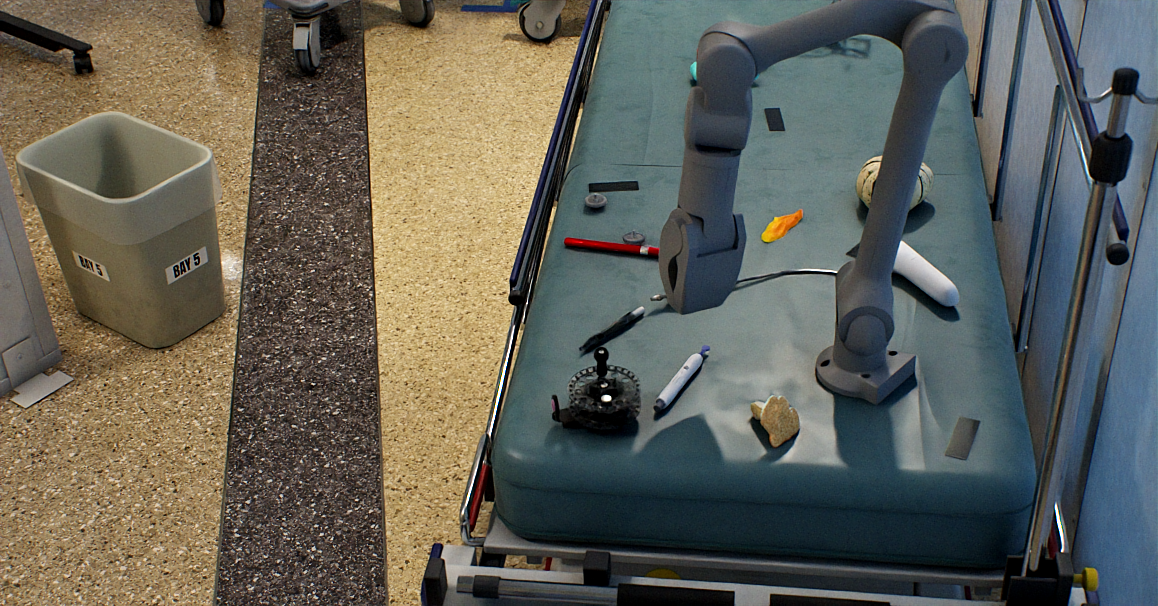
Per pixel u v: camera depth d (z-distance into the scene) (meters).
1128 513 2.060
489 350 3.236
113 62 4.471
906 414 1.841
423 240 3.608
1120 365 2.135
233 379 3.185
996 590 2.614
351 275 3.495
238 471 2.942
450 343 3.262
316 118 4.140
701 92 1.705
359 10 4.722
